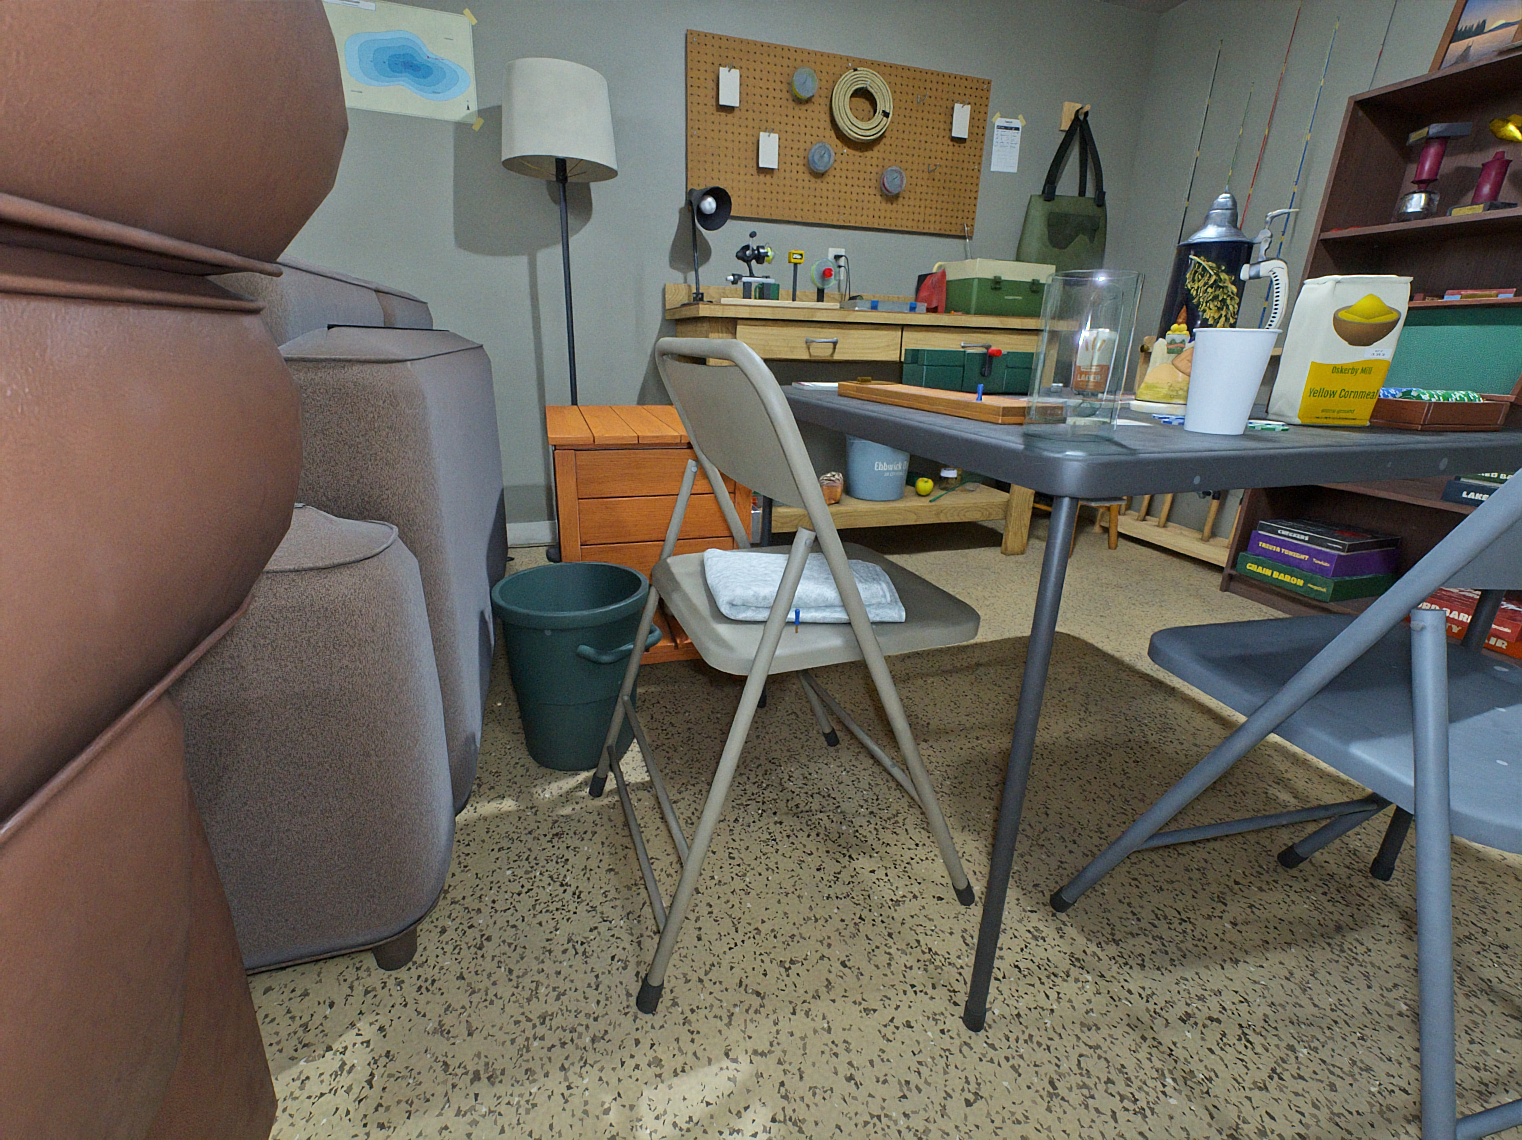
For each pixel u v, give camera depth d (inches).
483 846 42.47
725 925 37.24
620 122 90.73
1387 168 77.69
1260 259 34.43
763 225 100.34
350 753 27.58
